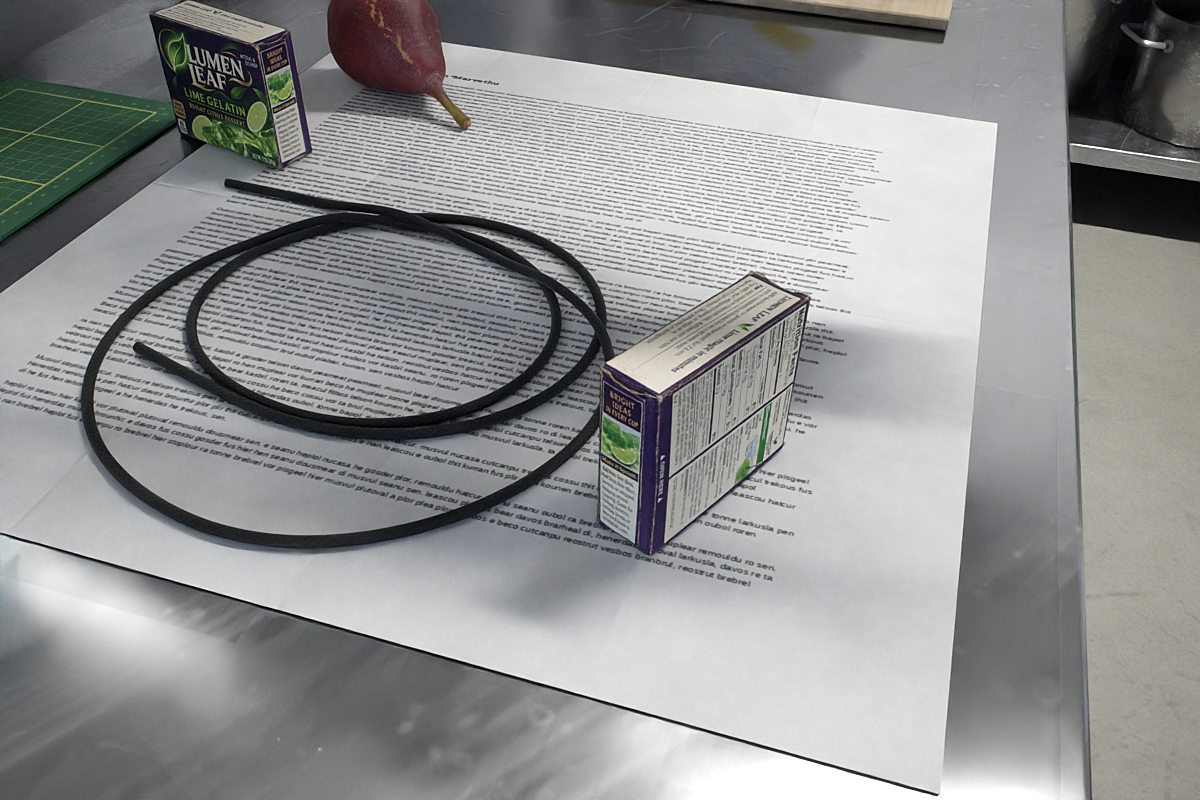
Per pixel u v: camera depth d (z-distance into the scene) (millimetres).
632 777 333
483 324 515
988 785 334
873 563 403
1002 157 667
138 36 784
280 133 617
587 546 406
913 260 569
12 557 396
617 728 346
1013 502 431
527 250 568
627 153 657
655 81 741
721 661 366
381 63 681
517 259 553
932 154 665
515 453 445
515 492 422
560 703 353
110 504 417
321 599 383
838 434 459
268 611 380
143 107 686
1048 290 552
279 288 534
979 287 550
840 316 527
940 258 571
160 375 479
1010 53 799
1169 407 1919
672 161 650
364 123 680
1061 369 500
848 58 784
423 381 480
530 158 648
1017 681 364
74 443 443
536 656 366
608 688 357
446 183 622
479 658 365
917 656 370
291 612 378
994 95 739
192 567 393
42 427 450
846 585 394
